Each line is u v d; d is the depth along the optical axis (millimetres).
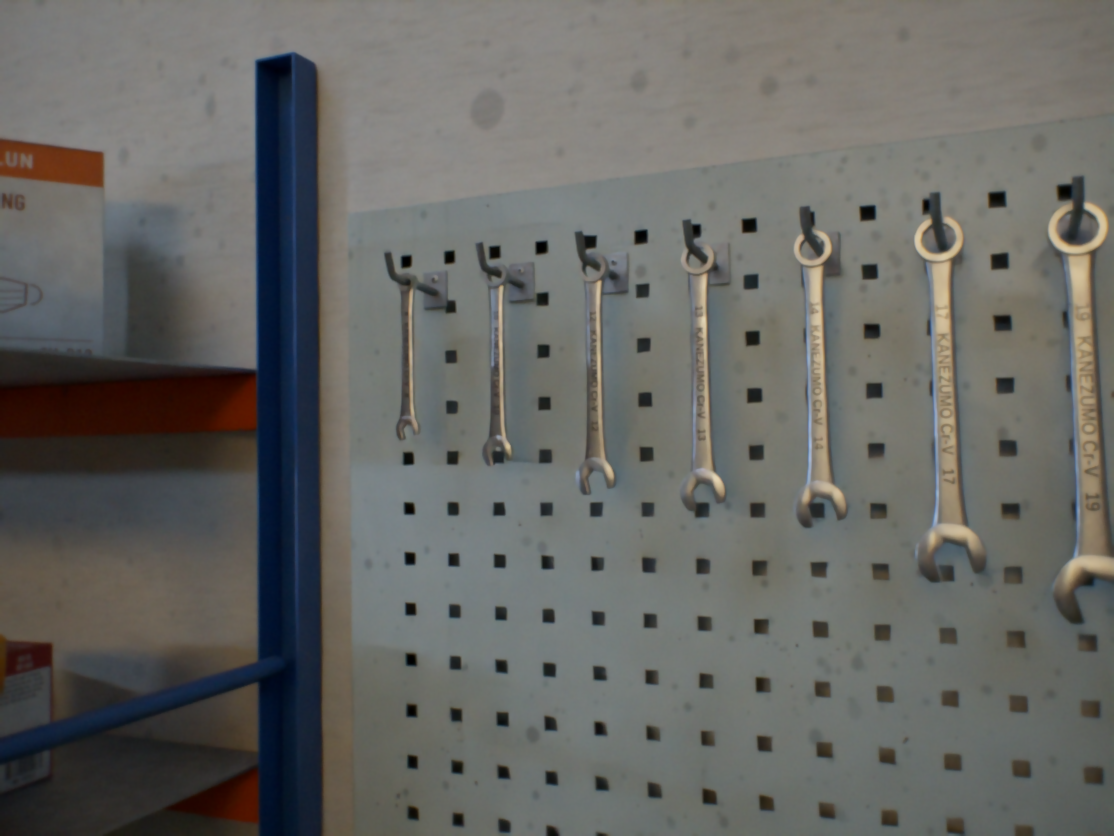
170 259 922
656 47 746
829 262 657
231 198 897
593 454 669
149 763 830
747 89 718
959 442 581
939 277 591
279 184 872
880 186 649
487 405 753
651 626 731
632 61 753
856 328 651
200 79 916
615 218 719
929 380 633
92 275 810
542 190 742
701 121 730
